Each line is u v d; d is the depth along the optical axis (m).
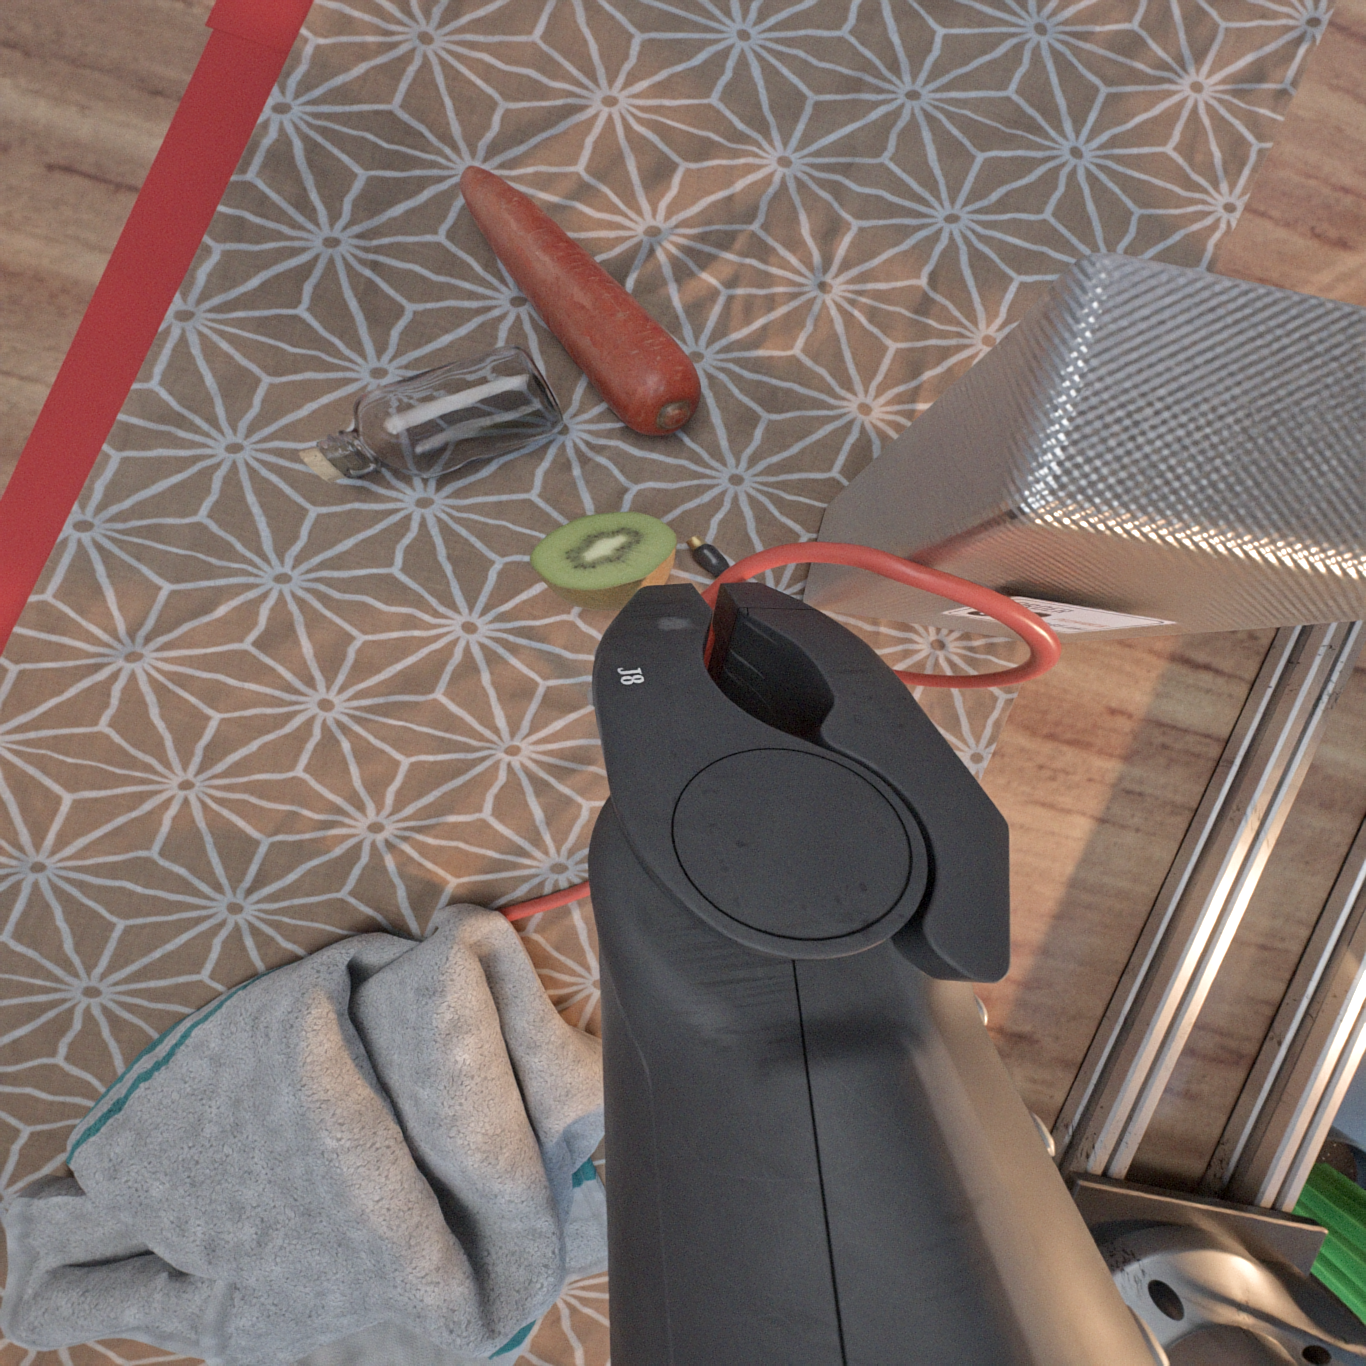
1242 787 0.225
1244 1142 0.236
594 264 0.178
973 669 0.228
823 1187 0.051
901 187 0.220
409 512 0.209
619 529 0.187
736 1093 0.058
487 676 0.213
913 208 0.220
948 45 0.220
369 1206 0.150
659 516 0.216
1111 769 0.235
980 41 0.221
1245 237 0.233
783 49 0.215
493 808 0.215
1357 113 0.235
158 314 0.201
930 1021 0.064
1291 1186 0.225
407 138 0.205
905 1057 0.060
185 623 0.204
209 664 0.205
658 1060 0.064
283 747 0.208
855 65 0.217
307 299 0.204
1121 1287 0.201
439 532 0.210
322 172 0.203
